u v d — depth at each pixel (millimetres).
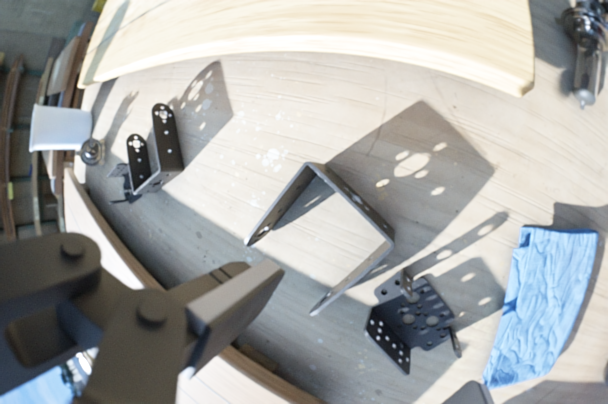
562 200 78
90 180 290
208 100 159
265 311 159
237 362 134
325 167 120
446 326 111
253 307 55
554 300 74
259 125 144
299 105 132
